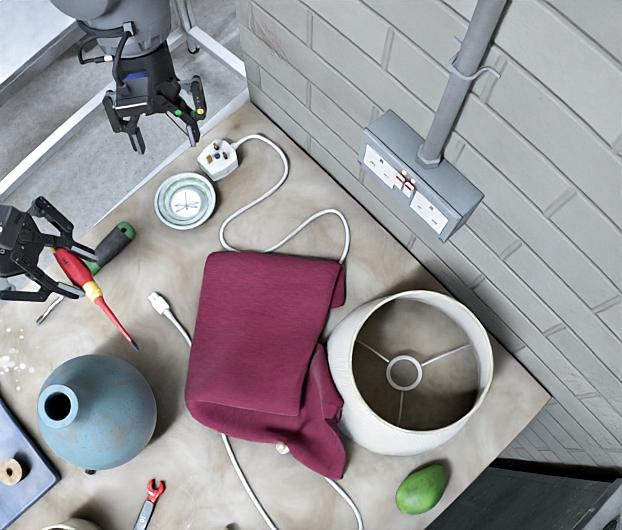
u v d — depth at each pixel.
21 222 0.599
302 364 0.850
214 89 1.973
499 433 0.867
